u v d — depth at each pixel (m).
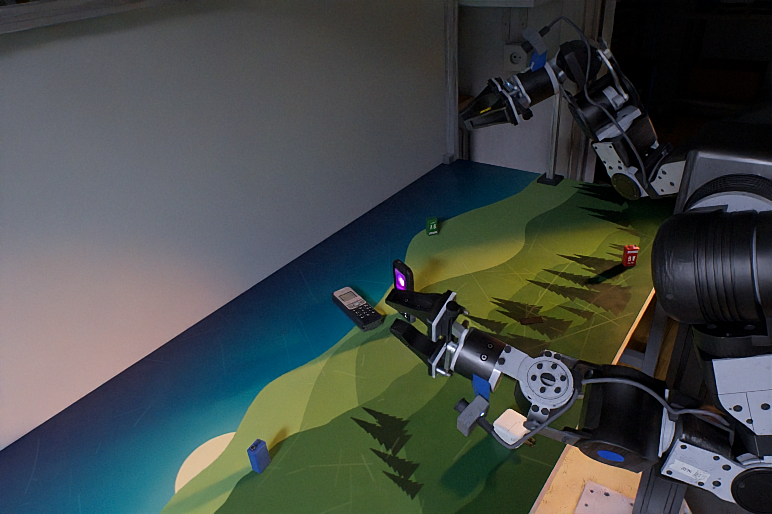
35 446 0.921
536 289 1.192
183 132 1.039
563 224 1.426
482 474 0.809
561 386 0.573
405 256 1.350
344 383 0.992
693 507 1.044
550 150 1.602
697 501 1.054
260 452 0.827
